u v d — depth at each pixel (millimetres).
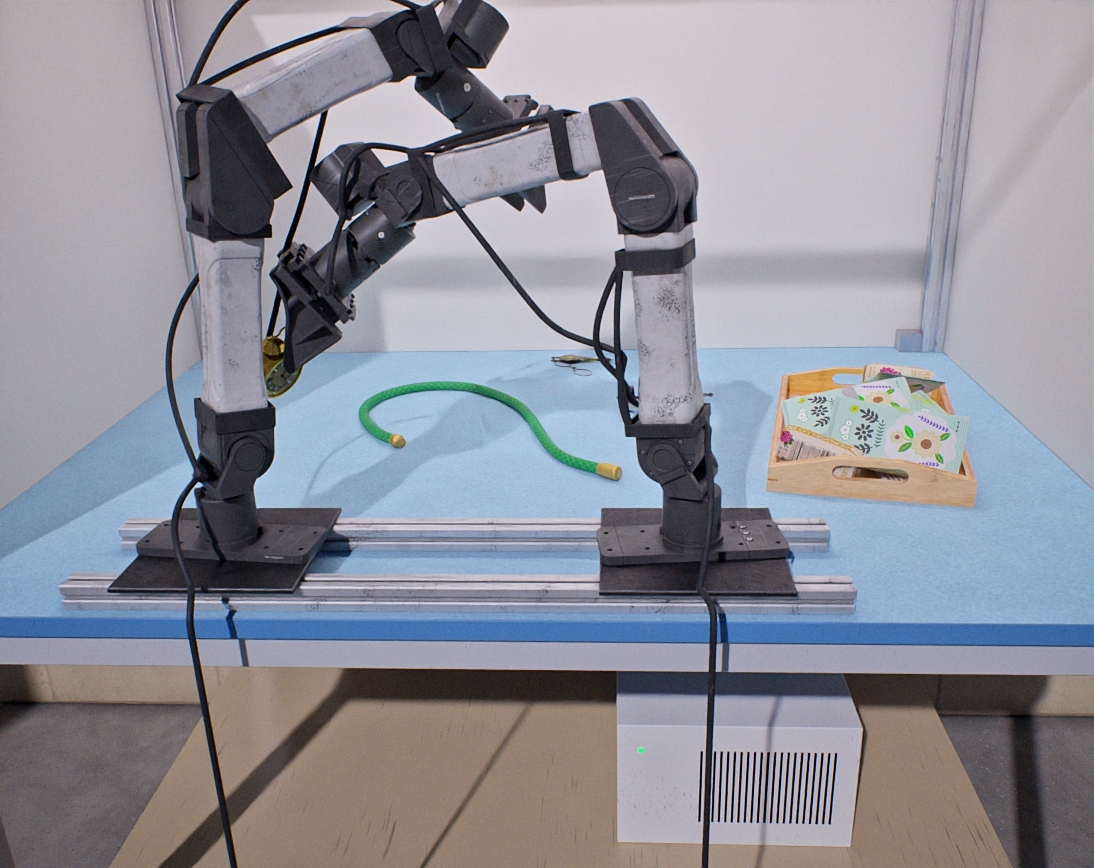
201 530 1087
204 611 1052
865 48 1710
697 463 1022
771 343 1907
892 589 1055
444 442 1492
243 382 1043
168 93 1773
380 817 1648
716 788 1531
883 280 1851
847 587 1002
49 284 1423
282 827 1632
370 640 1050
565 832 1604
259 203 981
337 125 1807
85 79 1523
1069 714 2211
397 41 1030
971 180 1702
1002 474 1326
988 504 1242
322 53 1001
